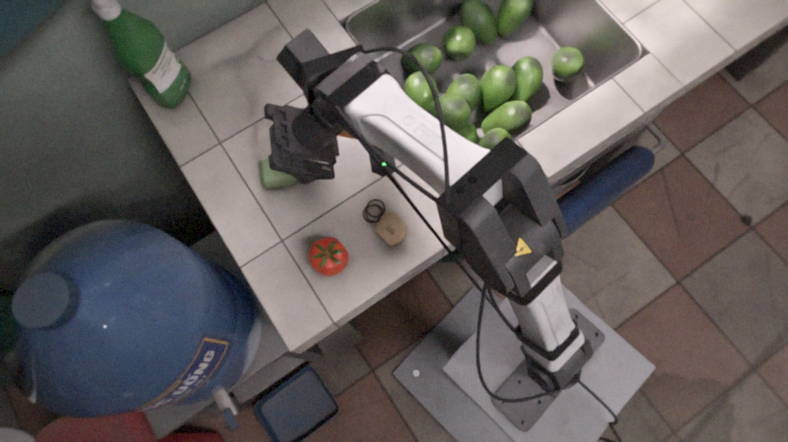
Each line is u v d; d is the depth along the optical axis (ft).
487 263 1.615
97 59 2.734
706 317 5.023
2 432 4.808
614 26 3.006
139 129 3.346
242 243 2.623
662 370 4.888
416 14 3.395
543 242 1.674
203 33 3.003
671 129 5.621
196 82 2.908
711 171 5.467
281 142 2.285
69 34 2.528
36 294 1.989
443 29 3.613
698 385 4.842
